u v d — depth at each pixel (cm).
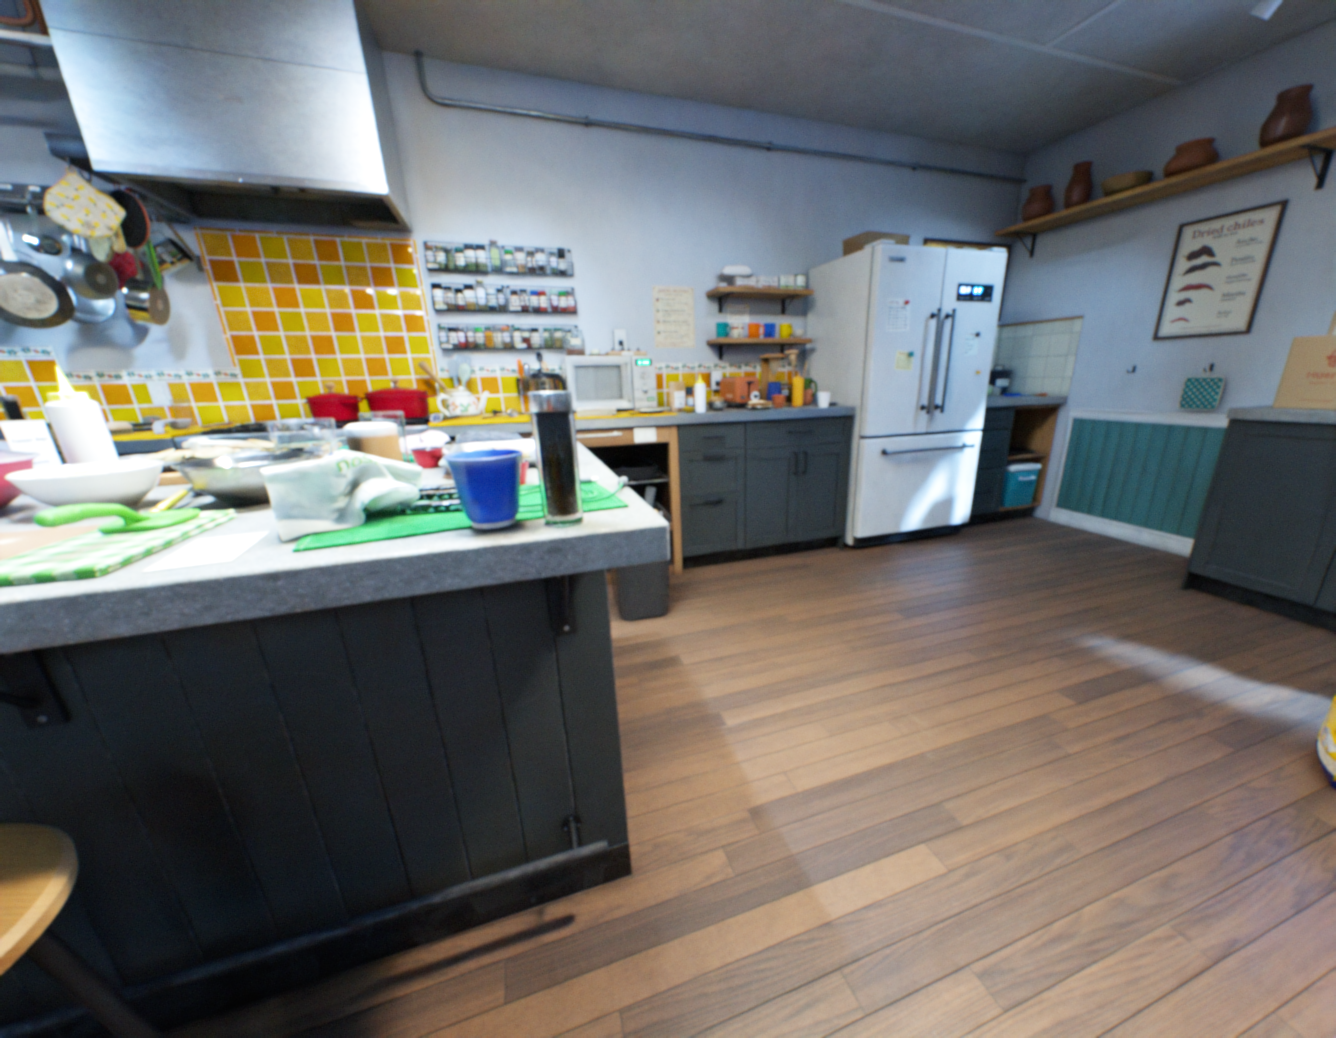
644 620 243.5
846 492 322.2
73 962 53.9
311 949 96.8
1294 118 235.6
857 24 230.7
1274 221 259.0
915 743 158.9
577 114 274.5
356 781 90.9
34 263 223.3
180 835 83.6
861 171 335.4
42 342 230.9
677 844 126.3
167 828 82.7
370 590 52.6
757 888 115.0
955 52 252.5
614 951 103.0
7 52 204.8
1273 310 263.4
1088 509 361.5
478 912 107.2
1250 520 235.3
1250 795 137.0
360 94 198.2
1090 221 338.5
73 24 169.8
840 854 122.7
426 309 275.4
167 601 47.0
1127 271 322.2
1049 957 100.3
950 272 292.6
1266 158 246.0
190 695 78.4
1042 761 150.5
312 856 92.1
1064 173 350.0
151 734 78.2
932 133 337.8
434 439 128.3
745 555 318.8
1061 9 223.9
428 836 98.8
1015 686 186.4
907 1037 88.7
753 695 184.5
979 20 229.8
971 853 122.3
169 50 178.5
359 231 257.5
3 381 229.5
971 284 299.2
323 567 50.6
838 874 117.9
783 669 200.4
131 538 56.0
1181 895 111.5
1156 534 323.8
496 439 139.9
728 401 312.6
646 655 212.7
